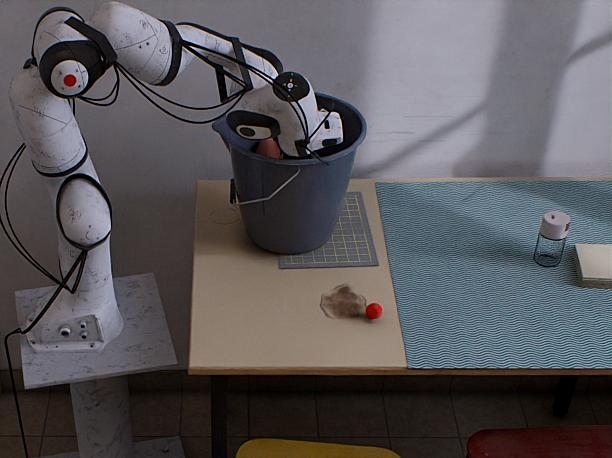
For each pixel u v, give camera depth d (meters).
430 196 2.560
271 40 2.440
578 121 2.549
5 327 3.059
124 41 1.923
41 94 1.976
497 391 3.146
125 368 2.317
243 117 2.072
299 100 2.018
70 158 2.071
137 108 2.570
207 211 2.548
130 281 2.544
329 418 3.087
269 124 2.068
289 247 2.374
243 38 2.439
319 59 2.467
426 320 2.222
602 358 2.118
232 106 2.028
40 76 1.922
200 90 2.532
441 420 3.066
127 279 2.550
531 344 2.156
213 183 2.637
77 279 2.228
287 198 2.259
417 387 3.145
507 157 2.623
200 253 2.424
